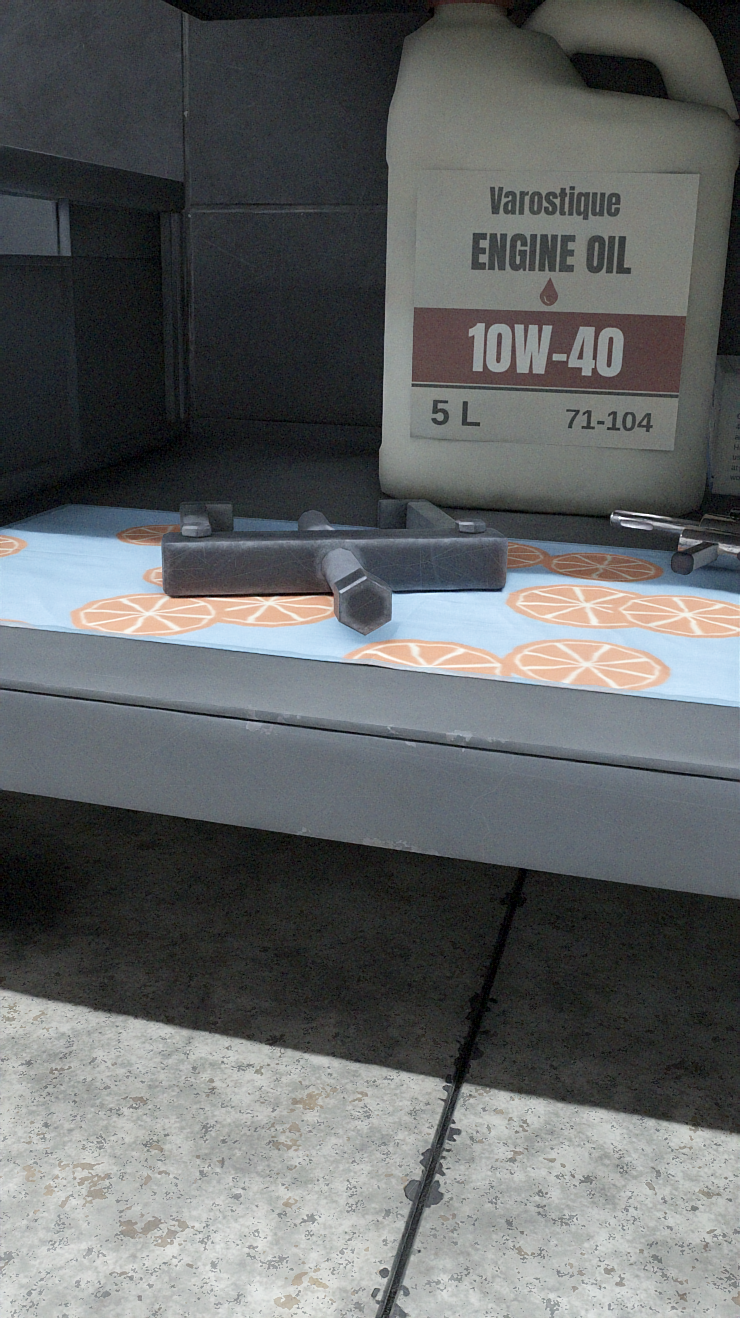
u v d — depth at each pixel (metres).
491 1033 0.534
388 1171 0.449
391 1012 0.548
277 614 0.470
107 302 0.785
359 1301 0.390
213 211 1.054
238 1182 0.441
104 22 1.027
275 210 1.039
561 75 0.617
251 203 1.043
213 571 0.485
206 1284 0.395
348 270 1.038
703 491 0.681
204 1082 0.497
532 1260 0.408
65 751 0.396
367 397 1.069
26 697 0.394
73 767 0.397
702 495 0.682
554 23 0.630
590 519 0.671
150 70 1.030
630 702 0.383
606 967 0.587
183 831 0.720
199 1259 0.405
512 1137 0.468
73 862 0.679
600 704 0.381
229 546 0.483
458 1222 0.424
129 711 0.384
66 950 0.591
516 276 0.639
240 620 0.461
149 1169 0.447
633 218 0.619
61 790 0.401
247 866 0.680
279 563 0.489
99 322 0.776
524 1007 0.553
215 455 0.871
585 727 0.361
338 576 0.452
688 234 0.616
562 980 0.575
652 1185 0.443
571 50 0.639
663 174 0.609
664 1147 0.463
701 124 0.602
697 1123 0.477
